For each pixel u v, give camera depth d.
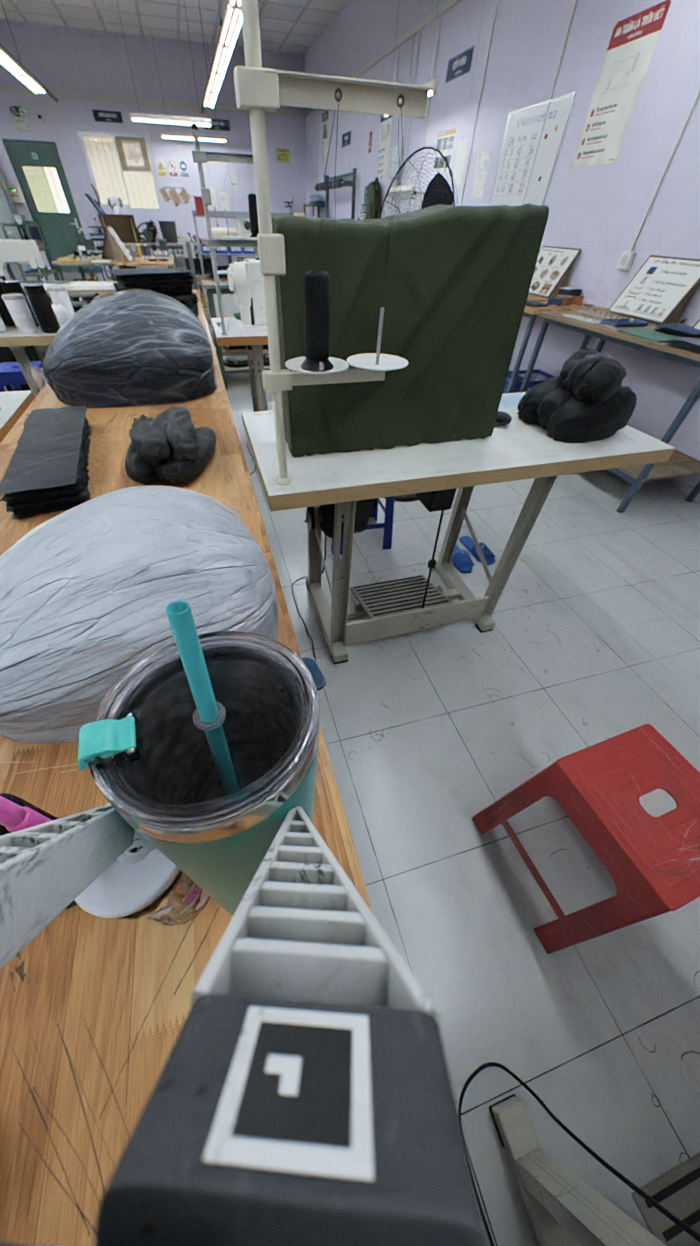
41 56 6.486
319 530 1.534
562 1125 0.654
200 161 1.600
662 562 1.978
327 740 1.266
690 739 1.295
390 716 1.332
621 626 1.655
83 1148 0.260
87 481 0.871
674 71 2.158
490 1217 0.664
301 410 0.936
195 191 8.005
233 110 7.392
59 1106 0.272
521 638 1.595
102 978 0.318
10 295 1.905
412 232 0.787
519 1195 0.680
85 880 0.129
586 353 1.100
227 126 7.524
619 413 1.080
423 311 0.872
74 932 0.338
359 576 1.850
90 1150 0.259
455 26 3.606
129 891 0.244
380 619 1.422
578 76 2.648
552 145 2.906
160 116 5.872
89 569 0.411
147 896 0.243
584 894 0.989
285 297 0.799
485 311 0.915
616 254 2.621
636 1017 0.836
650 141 2.323
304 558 1.939
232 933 0.075
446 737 1.282
